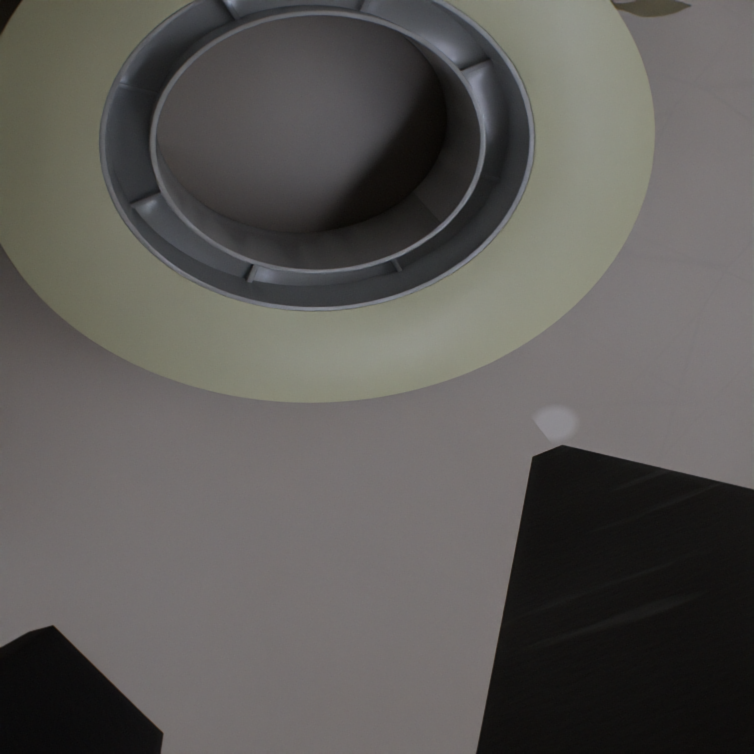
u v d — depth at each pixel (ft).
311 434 0.622
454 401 0.623
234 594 0.639
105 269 0.532
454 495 0.634
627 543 0.210
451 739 0.667
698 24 0.588
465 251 0.547
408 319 0.546
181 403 0.613
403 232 0.557
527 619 0.196
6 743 0.288
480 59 0.552
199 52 0.513
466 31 0.549
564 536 0.227
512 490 0.636
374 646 0.651
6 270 0.592
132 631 0.639
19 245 0.527
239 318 0.541
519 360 0.620
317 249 0.568
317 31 0.576
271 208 0.594
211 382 0.546
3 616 0.633
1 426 0.610
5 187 0.520
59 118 0.515
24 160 0.518
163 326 0.539
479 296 0.546
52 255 0.529
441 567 0.643
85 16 0.507
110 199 0.525
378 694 0.657
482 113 0.558
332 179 0.593
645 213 0.607
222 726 0.656
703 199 0.608
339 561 0.638
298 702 0.655
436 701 0.661
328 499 0.630
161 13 0.508
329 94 0.584
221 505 0.627
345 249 0.563
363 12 0.535
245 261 0.566
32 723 0.296
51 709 0.302
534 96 0.527
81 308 0.535
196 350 0.542
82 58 0.510
